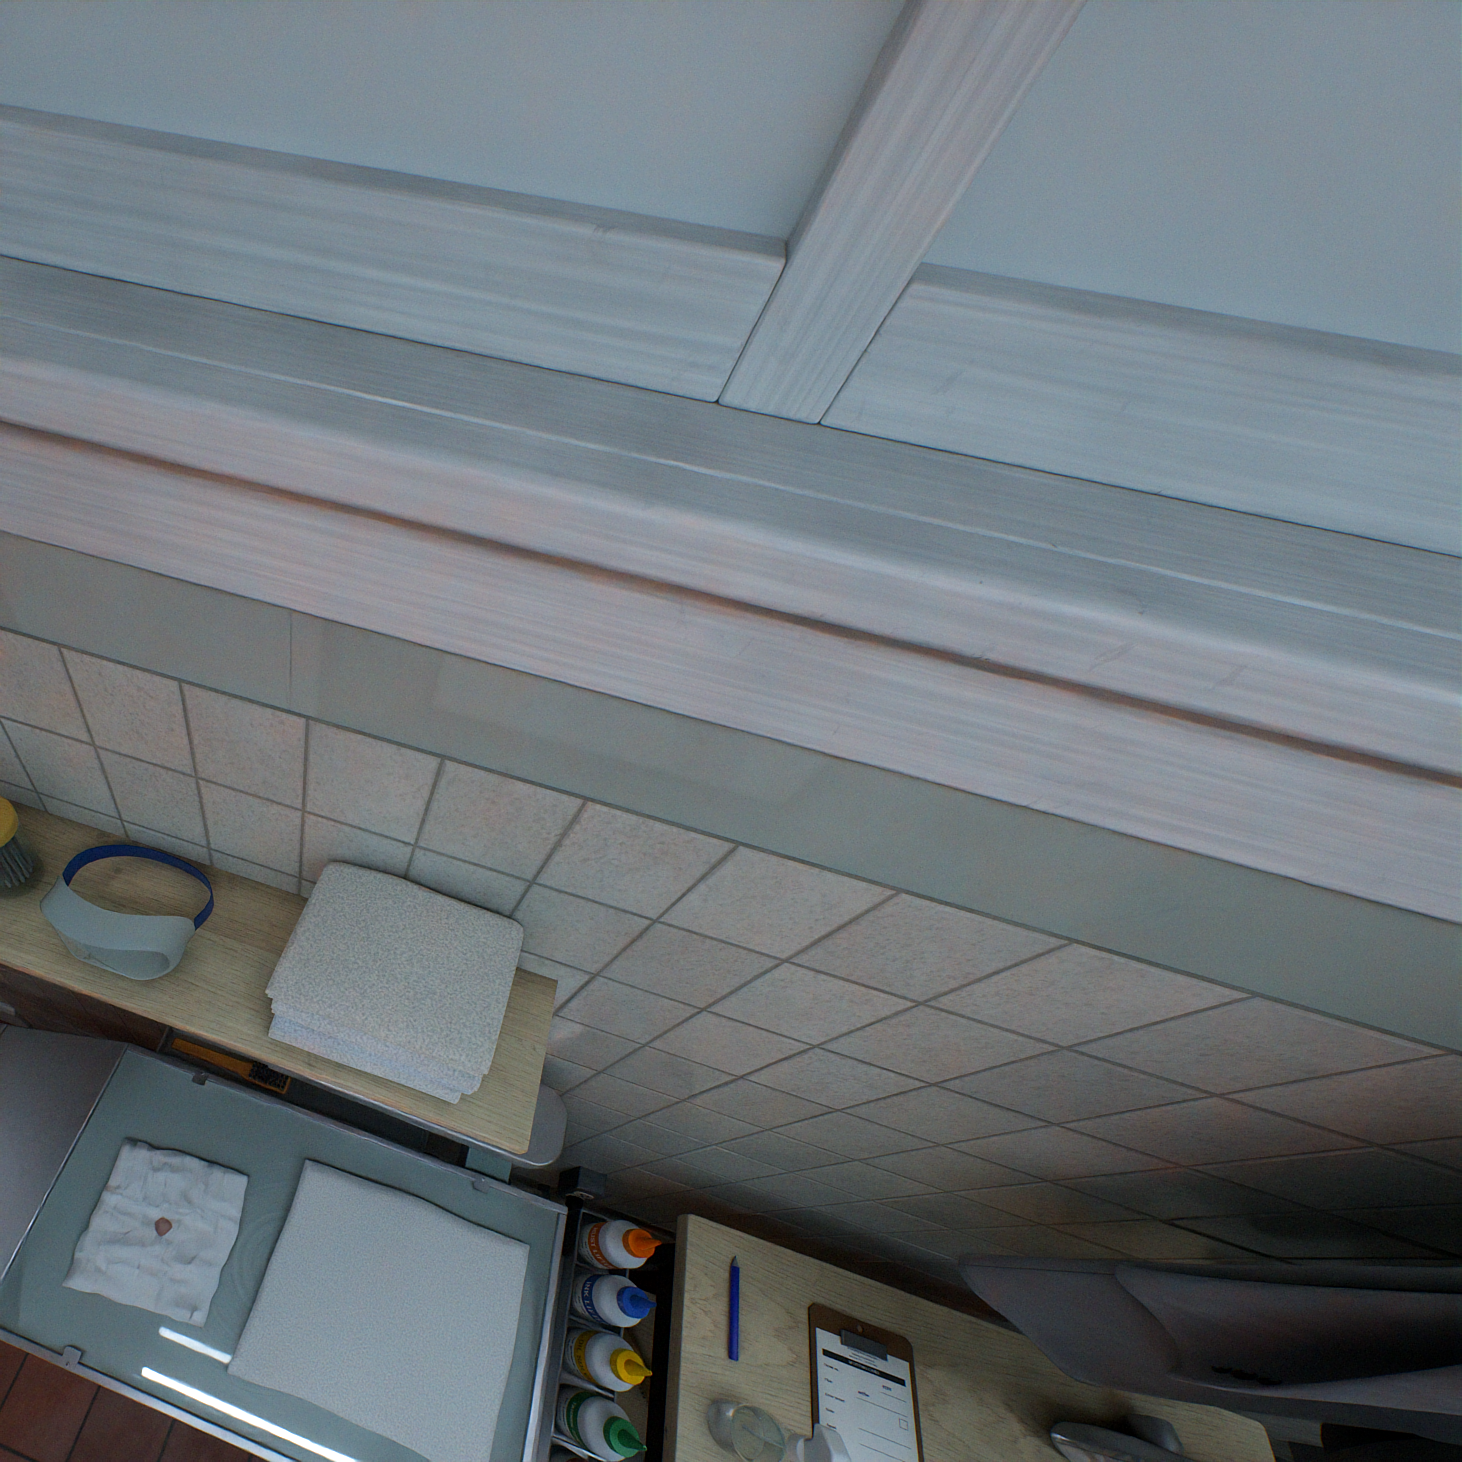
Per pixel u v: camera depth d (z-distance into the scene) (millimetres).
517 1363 789
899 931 442
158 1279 806
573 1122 997
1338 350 237
